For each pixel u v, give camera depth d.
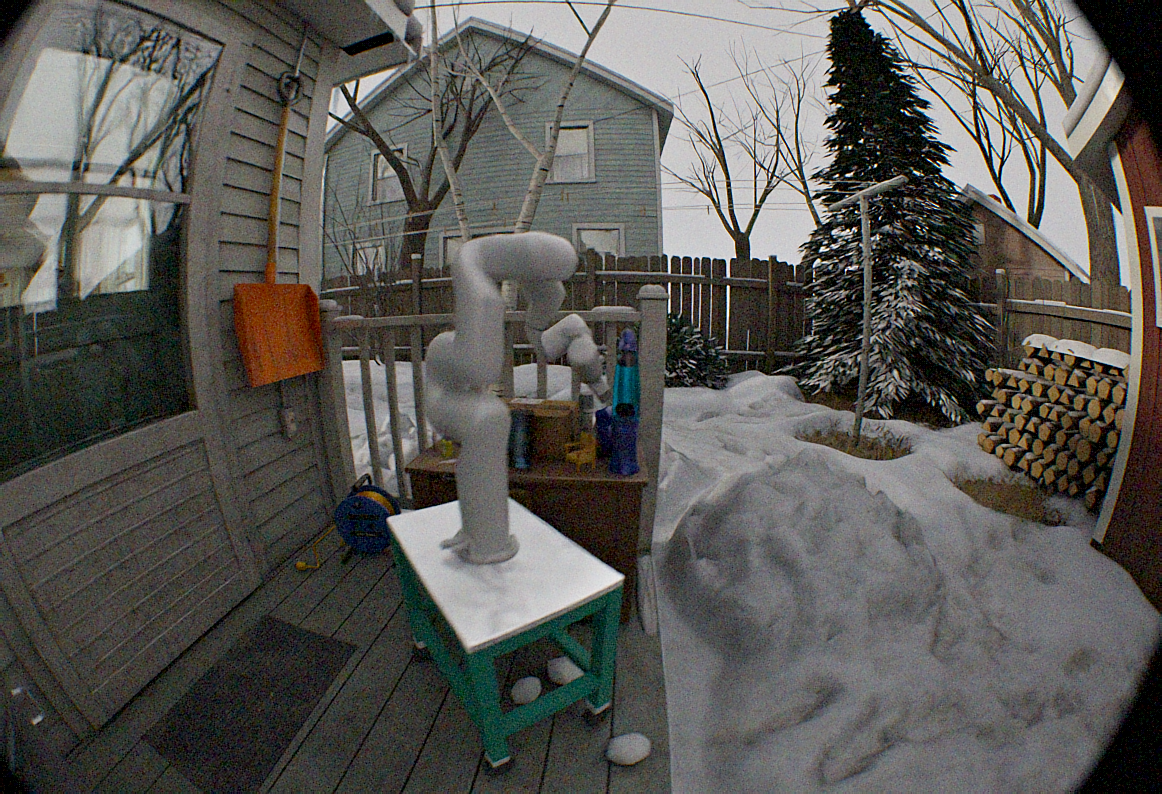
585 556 0.751
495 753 0.593
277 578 1.244
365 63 1.524
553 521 1.079
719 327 5.032
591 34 2.806
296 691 0.764
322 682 0.819
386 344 1.549
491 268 0.692
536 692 0.848
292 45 1.029
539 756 0.685
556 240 0.706
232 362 1.153
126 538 0.643
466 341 0.662
